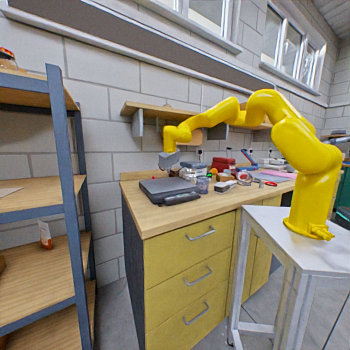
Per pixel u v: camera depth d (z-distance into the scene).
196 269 0.639
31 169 0.789
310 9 1.954
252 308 0.980
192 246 0.601
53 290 0.571
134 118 0.912
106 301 1.006
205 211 0.590
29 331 0.741
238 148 1.667
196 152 1.344
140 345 0.677
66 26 0.726
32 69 0.728
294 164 0.422
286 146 0.434
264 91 0.524
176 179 0.928
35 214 0.460
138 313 0.670
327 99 2.810
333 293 1.091
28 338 0.715
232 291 0.760
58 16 0.705
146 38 0.923
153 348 0.584
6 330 0.471
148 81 1.027
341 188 2.327
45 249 0.786
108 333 0.838
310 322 0.909
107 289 1.089
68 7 0.717
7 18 0.661
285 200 1.362
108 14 0.803
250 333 0.766
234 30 1.403
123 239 1.115
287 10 1.828
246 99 1.594
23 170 0.773
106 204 1.020
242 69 1.455
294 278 0.363
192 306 0.669
